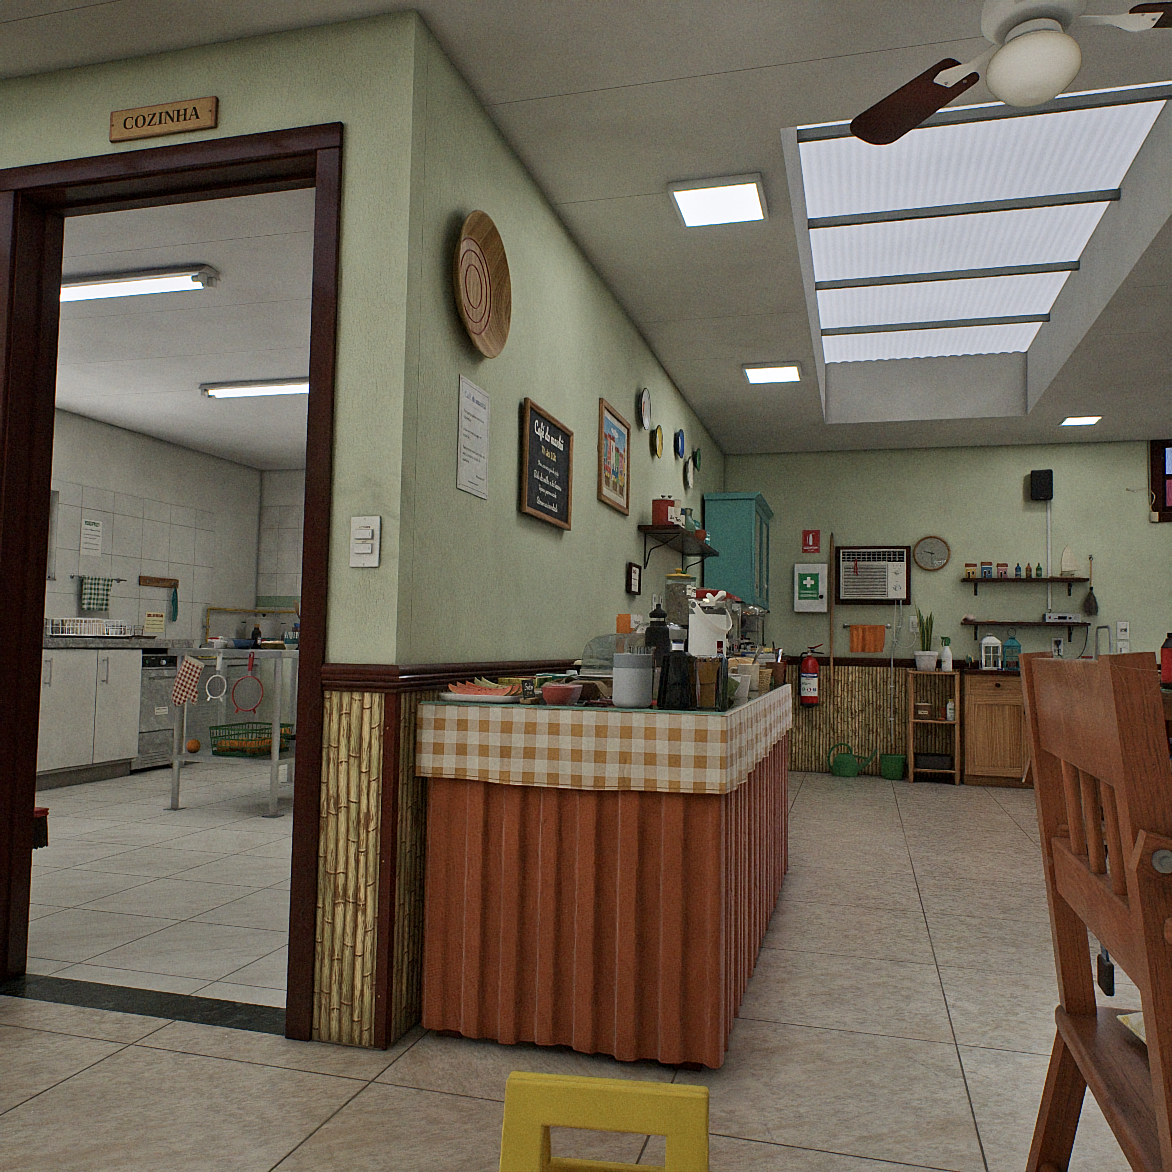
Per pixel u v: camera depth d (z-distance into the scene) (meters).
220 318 4.624
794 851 4.440
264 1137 1.801
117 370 5.565
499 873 2.241
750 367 5.188
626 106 2.739
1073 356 4.955
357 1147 1.772
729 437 7.020
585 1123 0.825
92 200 2.655
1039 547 6.995
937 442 7.052
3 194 2.622
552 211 3.378
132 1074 2.049
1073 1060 0.892
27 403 2.651
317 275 2.345
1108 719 0.622
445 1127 1.851
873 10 2.308
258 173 2.482
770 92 2.656
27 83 2.643
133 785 6.020
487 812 2.255
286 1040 2.238
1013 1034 2.357
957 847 4.604
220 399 6.195
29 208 2.655
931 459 7.230
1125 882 0.687
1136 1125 0.682
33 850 4.155
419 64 2.358
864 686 7.258
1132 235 3.813
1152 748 0.595
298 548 8.612
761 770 2.944
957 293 5.283
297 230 3.611
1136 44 2.417
